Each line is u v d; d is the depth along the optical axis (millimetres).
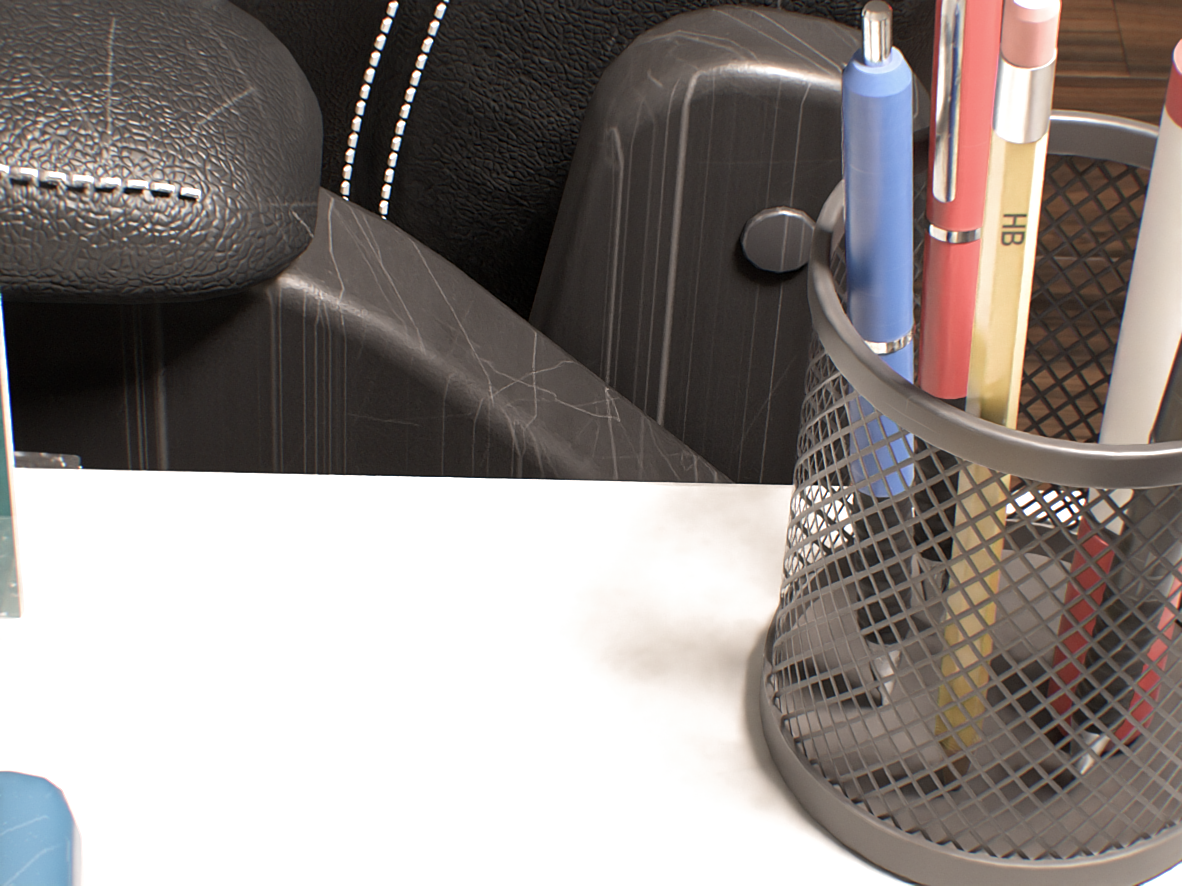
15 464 868
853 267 527
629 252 712
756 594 618
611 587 617
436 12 743
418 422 687
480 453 692
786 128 691
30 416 684
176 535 621
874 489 555
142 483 631
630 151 695
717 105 687
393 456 693
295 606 610
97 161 633
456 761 585
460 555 621
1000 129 467
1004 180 473
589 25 727
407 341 677
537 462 695
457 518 628
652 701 598
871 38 500
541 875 568
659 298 720
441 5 743
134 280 638
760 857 573
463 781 582
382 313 675
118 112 639
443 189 776
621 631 609
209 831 571
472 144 762
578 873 569
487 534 626
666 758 588
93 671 596
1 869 441
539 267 779
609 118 695
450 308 692
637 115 690
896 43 731
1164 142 510
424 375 680
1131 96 1961
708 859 572
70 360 675
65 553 617
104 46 649
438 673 600
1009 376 502
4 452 570
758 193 702
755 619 613
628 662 604
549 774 584
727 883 569
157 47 654
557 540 625
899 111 506
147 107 642
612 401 721
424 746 587
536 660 603
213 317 668
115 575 613
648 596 616
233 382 679
